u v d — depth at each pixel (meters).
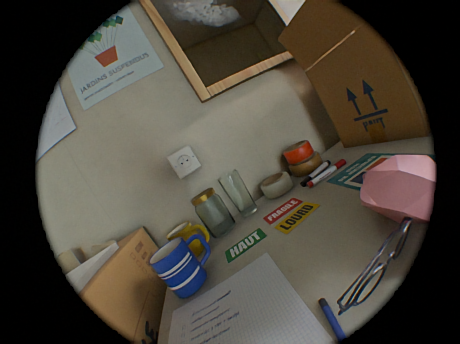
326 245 0.253
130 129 0.523
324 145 0.688
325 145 0.689
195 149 0.571
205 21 0.561
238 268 0.321
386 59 0.315
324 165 0.514
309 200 0.405
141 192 0.533
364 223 0.245
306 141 0.562
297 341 0.149
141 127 0.531
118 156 0.516
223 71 0.578
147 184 0.537
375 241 0.206
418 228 0.174
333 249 0.238
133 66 0.520
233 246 0.404
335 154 0.578
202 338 0.209
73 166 0.482
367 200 0.211
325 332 0.143
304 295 0.198
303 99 0.665
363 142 0.500
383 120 0.408
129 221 0.524
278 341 0.160
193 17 0.549
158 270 0.302
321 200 0.375
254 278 0.273
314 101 0.677
